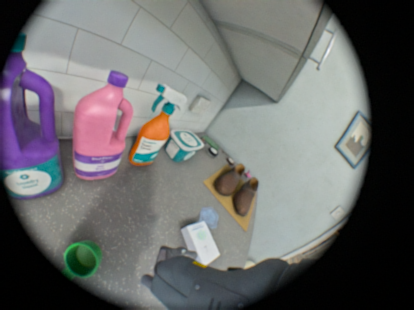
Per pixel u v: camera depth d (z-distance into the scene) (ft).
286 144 2.055
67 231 0.377
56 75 0.527
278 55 0.837
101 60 0.702
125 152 1.191
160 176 1.205
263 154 2.359
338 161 1.285
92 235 0.455
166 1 0.661
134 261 0.458
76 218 0.470
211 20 1.023
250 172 2.517
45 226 0.305
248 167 2.554
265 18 0.555
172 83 1.356
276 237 1.890
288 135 2.033
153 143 1.037
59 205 0.452
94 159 0.637
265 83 1.727
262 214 2.224
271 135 2.264
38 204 0.355
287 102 2.037
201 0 0.762
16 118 0.216
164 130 1.044
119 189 0.832
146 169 1.176
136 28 0.702
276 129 2.198
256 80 1.931
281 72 1.052
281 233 1.839
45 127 0.352
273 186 2.160
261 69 1.385
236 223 1.126
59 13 0.316
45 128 0.354
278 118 2.170
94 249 0.329
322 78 1.497
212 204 1.235
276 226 1.957
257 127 2.458
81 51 0.562
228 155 2.828
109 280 0.295
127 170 1.029
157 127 0.980
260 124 2.417
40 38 0.322
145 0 0.579
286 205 1.910
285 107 2.069
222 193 1.395
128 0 0.519
